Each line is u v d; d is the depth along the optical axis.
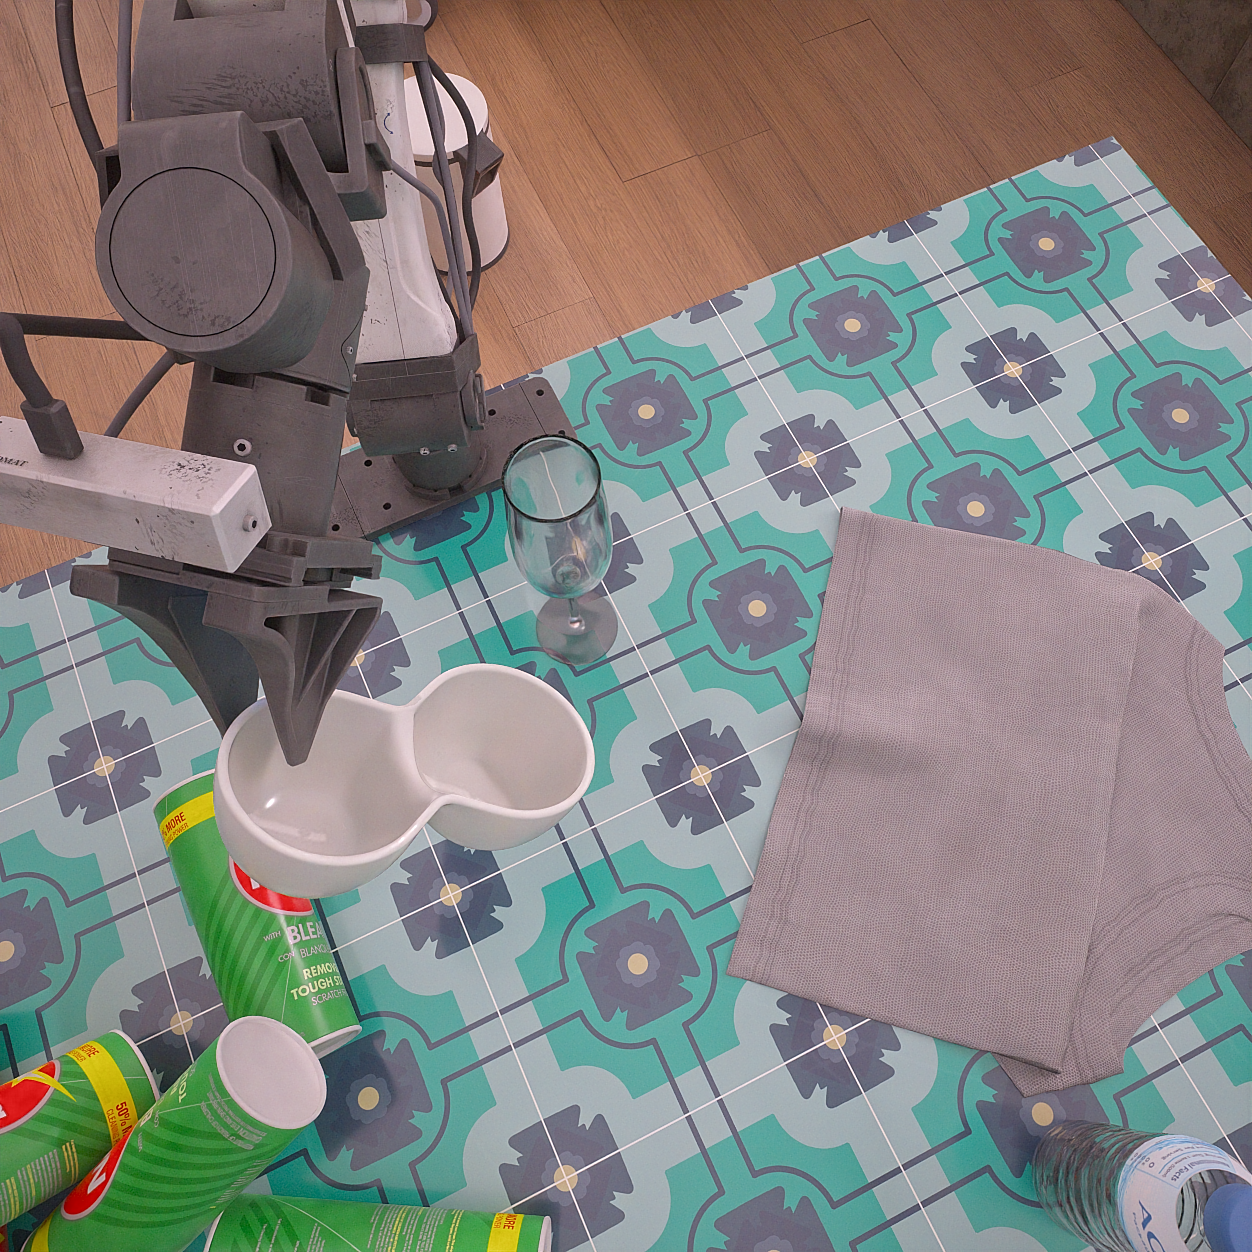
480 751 0.542
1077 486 0.788
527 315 1.835
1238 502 0.780
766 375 0.827
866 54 2.041
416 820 0.443
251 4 0.397
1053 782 0.690
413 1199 0.625
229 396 0.379
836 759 0.708
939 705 0.721
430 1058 0.653
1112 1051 0.641
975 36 2.052
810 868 0.687
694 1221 0.619
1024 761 0.706
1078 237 0.870
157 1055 0.657
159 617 0.393
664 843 0.698
